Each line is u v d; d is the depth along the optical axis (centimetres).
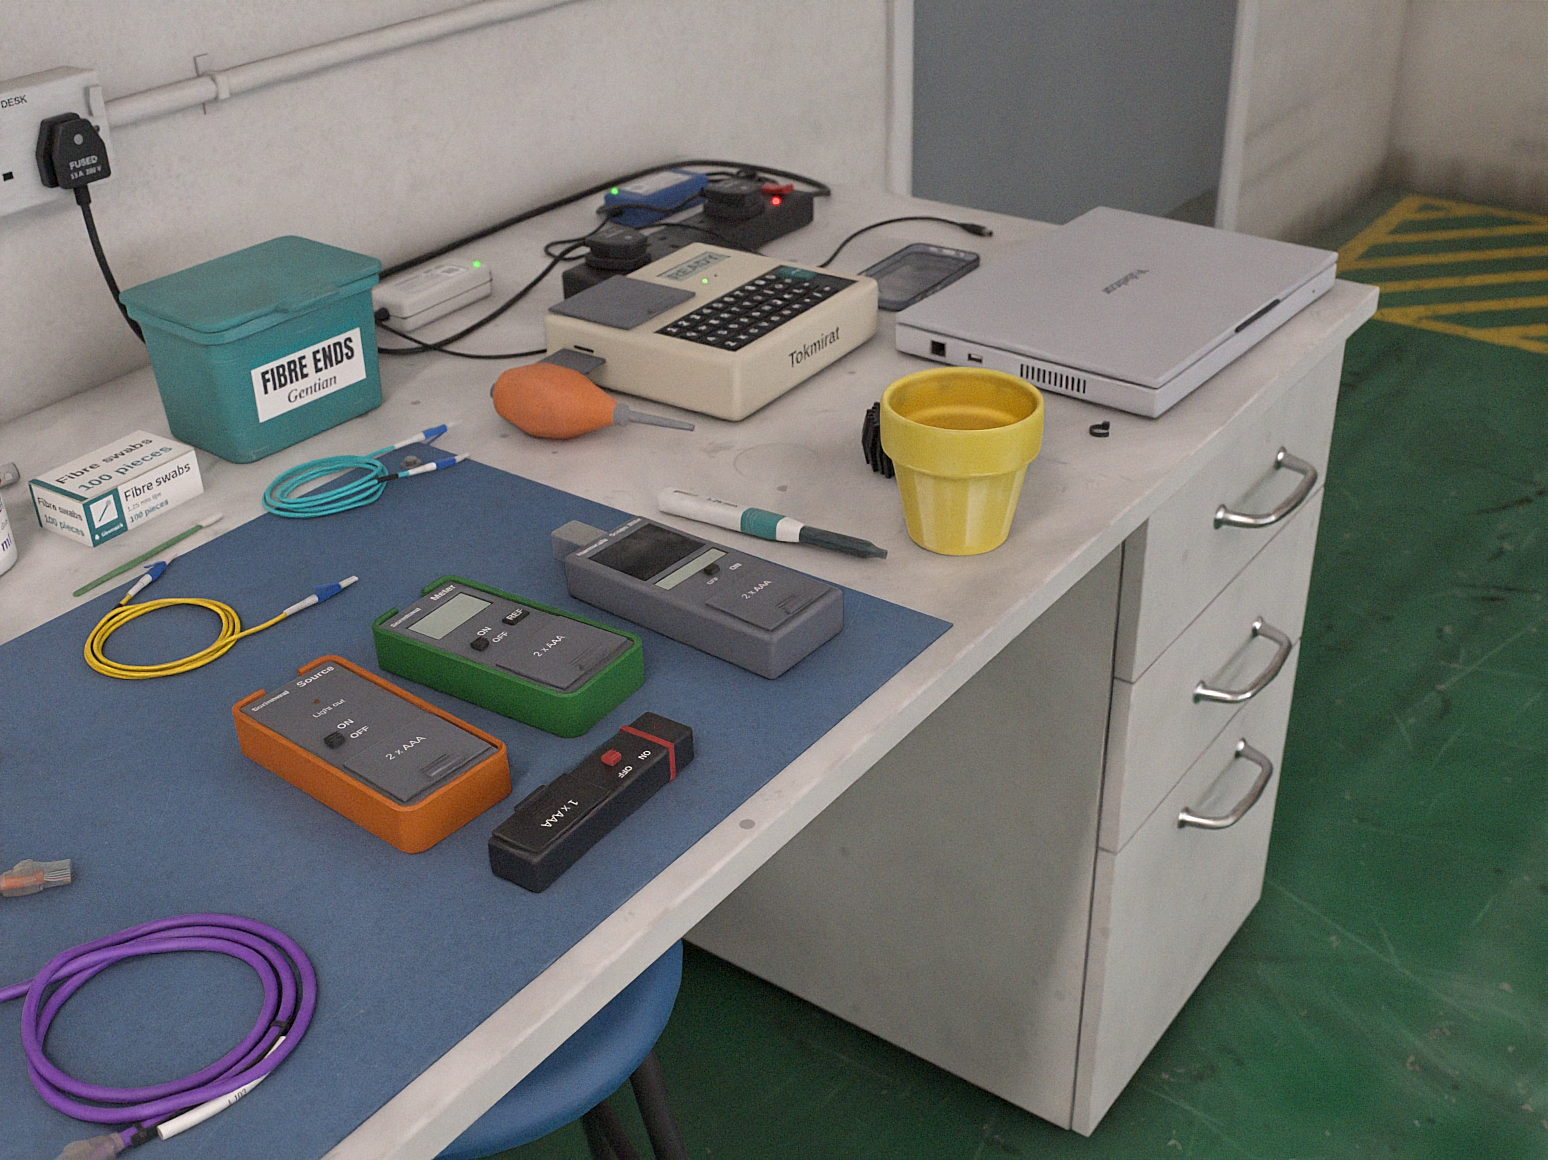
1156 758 139.8
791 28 199.5
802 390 131.5
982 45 236.7
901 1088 166.0
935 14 224.5
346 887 81.5
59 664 99.7
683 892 80.8
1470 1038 169.0
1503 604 240.7
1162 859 149.5
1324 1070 166.1
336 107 149.0
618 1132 135.8
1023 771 140.7
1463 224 384.1
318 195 150.2
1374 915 185.3
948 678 97.7
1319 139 362.4
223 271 125.1
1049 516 112.4
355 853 83.7
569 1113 100.4
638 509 115.0
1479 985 175.4
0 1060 72.1
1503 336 326.2
